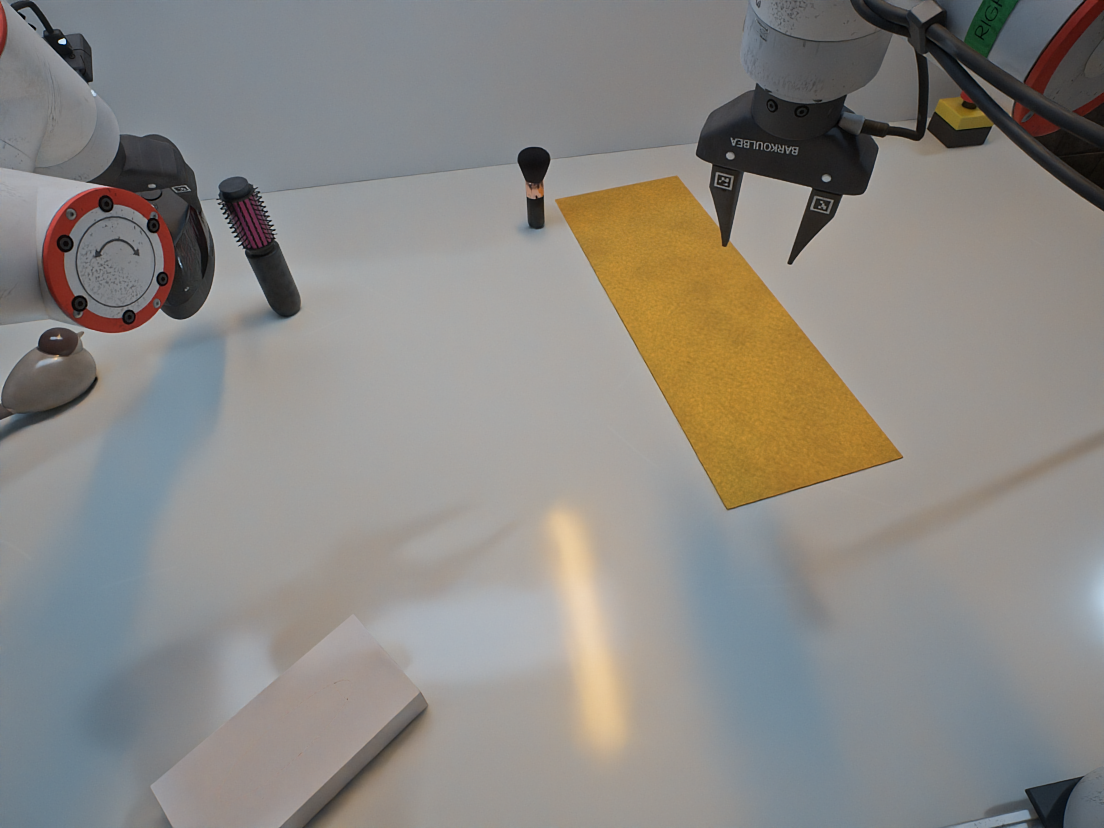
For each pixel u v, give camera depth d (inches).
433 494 26.66
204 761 19.18
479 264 36.03
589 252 36.22
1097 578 23.50
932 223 37.23
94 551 25.44
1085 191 7.71
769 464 26.95
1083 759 19.82
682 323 32.41
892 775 19.75
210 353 32.25
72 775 20.40
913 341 31.33
